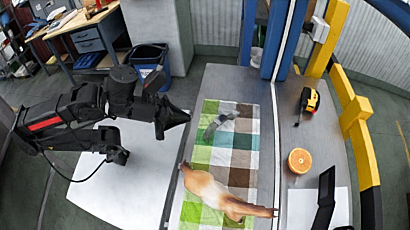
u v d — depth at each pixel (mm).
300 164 407
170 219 363
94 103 288
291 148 469
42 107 252
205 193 291
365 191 346
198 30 1757
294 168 402
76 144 350
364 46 1394
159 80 327
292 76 646
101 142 387
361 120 451
